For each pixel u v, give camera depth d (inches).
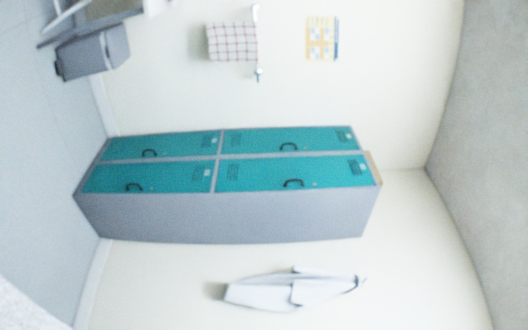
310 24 54.64
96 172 60.24
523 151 34.84
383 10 50.78
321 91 65.82
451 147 65.17
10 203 33.18
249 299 49.84
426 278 51.81
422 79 61.64
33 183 40.72
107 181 57.44
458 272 50.71
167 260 61.49
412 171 81.54
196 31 55.69
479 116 50.52
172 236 62.67
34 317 7.68
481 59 45.27
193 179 56.70
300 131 69.01
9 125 33.25
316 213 56.75
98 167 61.77
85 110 60.85
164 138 69.85
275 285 52.84
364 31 54.84
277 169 58.10
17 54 32.36
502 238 40.75
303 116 70.65
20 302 7.09
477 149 52.62
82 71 48.74
